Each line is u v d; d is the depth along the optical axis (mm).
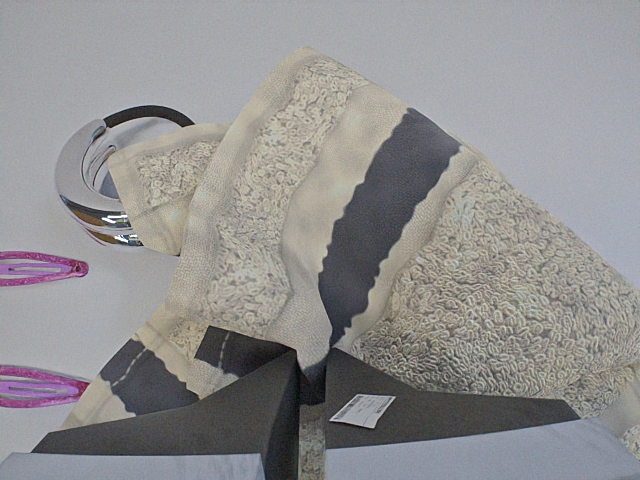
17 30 193
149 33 182
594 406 101
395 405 65
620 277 90
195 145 135
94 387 121
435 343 95
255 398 74
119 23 187
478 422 56
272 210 113
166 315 126
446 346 93
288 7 182
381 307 107
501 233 95
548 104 155
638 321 87
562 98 156
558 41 166
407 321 102
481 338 90
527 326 87
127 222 123
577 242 93
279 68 117
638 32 167
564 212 139
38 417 125
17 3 202
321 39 173
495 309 90
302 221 114
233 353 115
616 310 86
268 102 114
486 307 91
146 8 189
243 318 93
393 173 105
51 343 134
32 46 187
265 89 115
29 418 125
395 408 64
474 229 97
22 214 153
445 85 161
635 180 142
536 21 171
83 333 135
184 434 59
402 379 97
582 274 88
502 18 172
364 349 108
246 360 115
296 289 99
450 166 102
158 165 128
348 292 112
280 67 117
